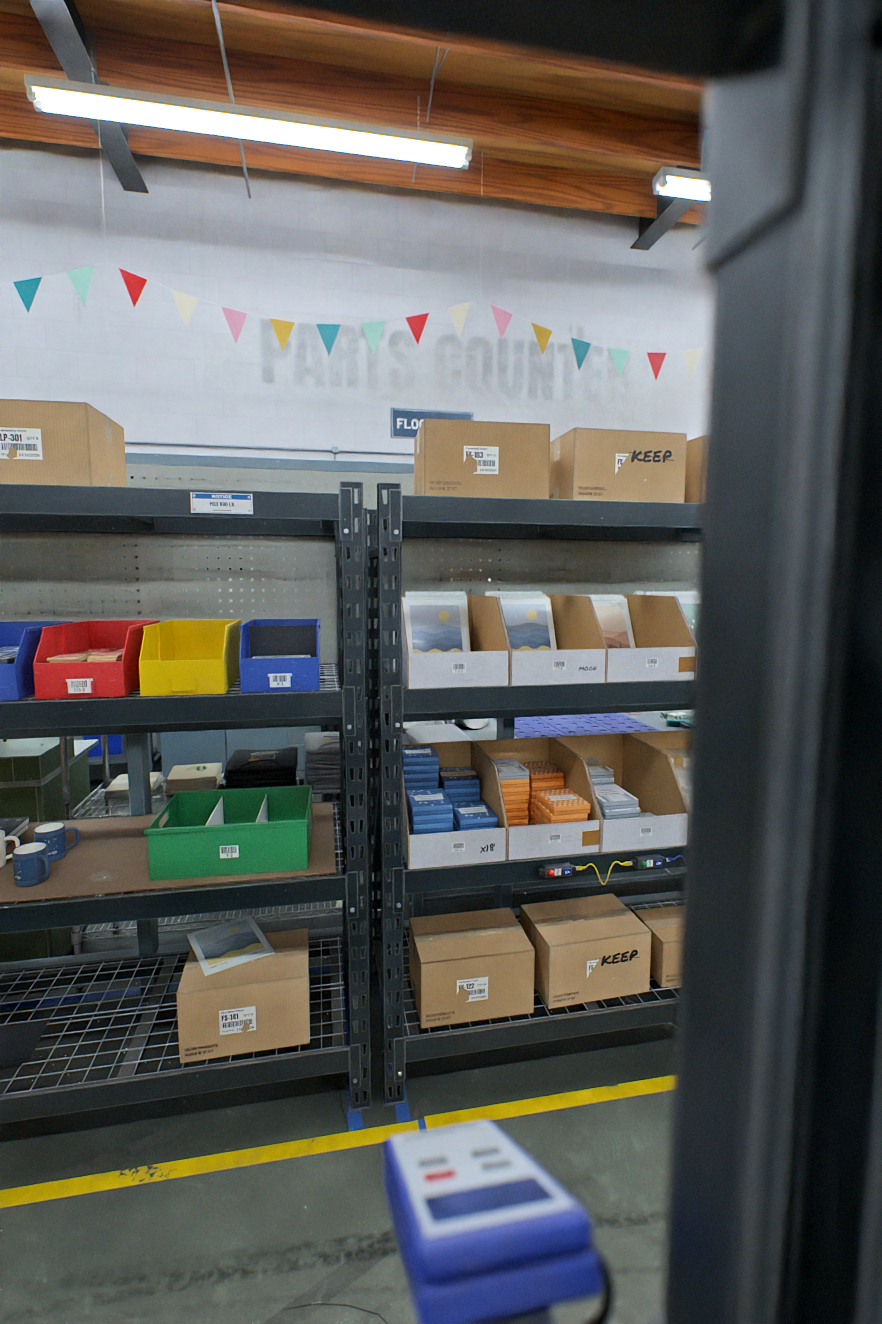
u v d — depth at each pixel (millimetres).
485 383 5135
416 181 4501
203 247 4617
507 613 2137
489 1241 264
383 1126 1774
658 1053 2051
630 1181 1612
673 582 2509
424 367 5025
